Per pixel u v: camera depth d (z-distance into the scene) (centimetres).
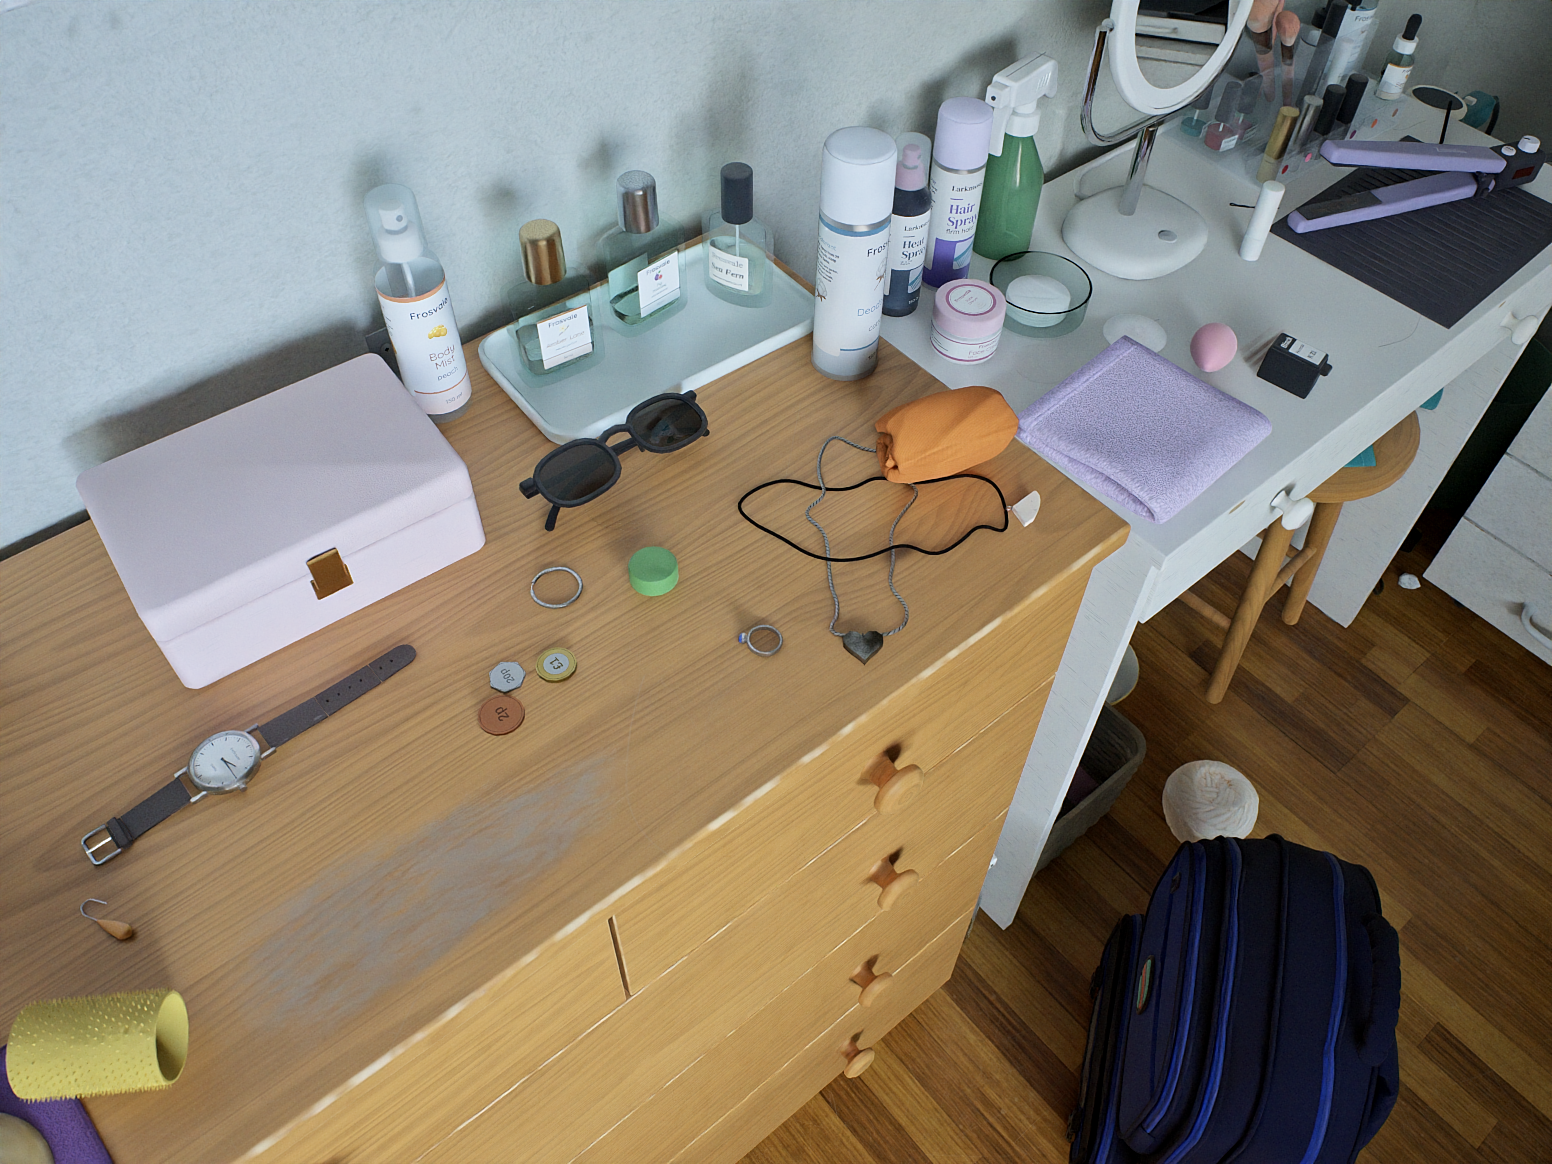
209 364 75.6
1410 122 131.5
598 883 60.0
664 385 82.7
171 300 71.3
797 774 65.0
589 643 69.4
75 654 68.1
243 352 76.7
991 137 102.5
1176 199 117.3
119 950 57.2
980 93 109.5
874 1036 129.8
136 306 70.1
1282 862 111.3
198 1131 52.1
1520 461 157.4
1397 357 105.6
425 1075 60.9
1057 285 107.8
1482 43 172.5
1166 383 99.4
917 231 100.5
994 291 102.5
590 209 88.2
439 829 61.7
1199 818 149.8
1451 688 173.0
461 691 67.1
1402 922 150.0
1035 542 74.9
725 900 73.4
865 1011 118.9
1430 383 115.6
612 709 66.5
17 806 61.9
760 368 84.8
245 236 71.9
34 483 72.7
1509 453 158.3
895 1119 134.2
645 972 72.1
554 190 84.9
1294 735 167.4
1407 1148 132.8
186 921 58.2
